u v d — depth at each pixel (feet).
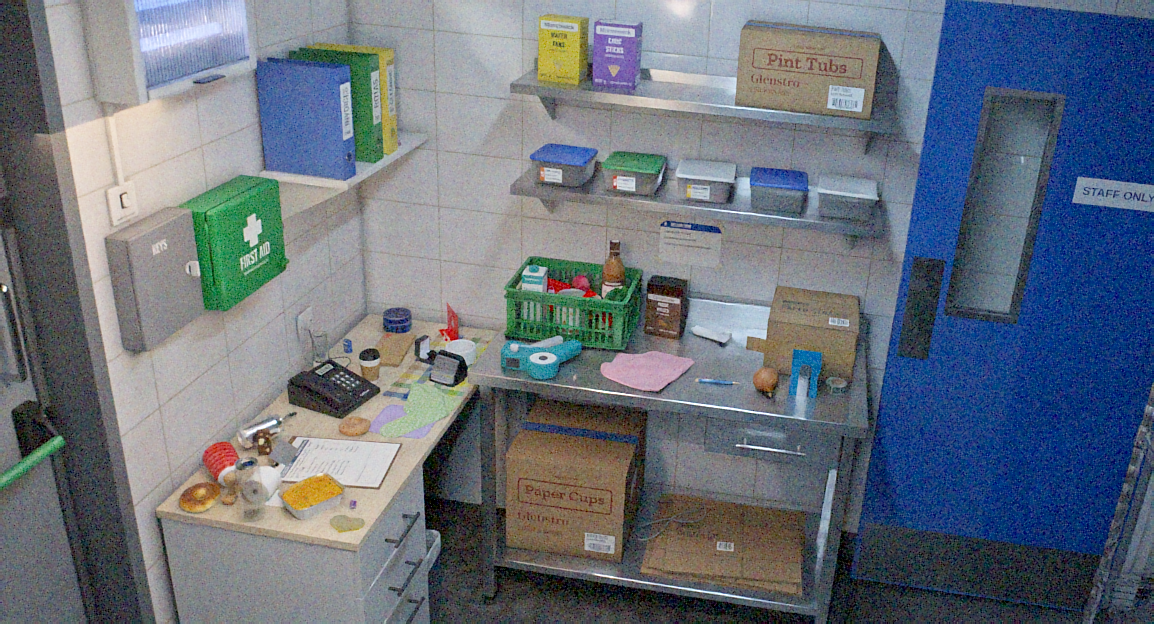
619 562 10.537
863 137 10.039
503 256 11.156
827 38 8.968
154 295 7.411
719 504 11.564
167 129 7.645
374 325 11.368
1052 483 10.679
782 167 10.285
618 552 10.488
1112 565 10.959
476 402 11.811
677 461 11.850
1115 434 10.349
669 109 9.390
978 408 10.471
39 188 6.615
